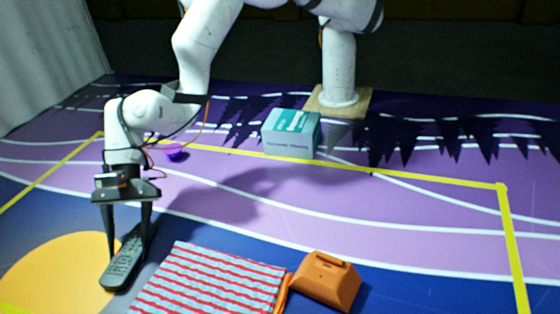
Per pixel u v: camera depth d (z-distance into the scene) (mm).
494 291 586
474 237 678
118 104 691
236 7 686
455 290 595
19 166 1016
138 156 691
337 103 1095
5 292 670
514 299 572
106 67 1506
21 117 1223
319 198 802
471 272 619
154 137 1076
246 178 882
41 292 664
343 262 596
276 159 933
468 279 608
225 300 601
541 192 754
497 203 741
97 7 5964
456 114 1030
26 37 1193
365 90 1169
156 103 661
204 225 767
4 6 1118
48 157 1041
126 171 696
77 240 764
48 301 647
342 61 1017
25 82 1222
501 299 574
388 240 691
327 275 585
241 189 850
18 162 1034
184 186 878
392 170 856
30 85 1241
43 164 1013
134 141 705
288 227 741
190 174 914
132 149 700
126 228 780
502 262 628
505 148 885
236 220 770
